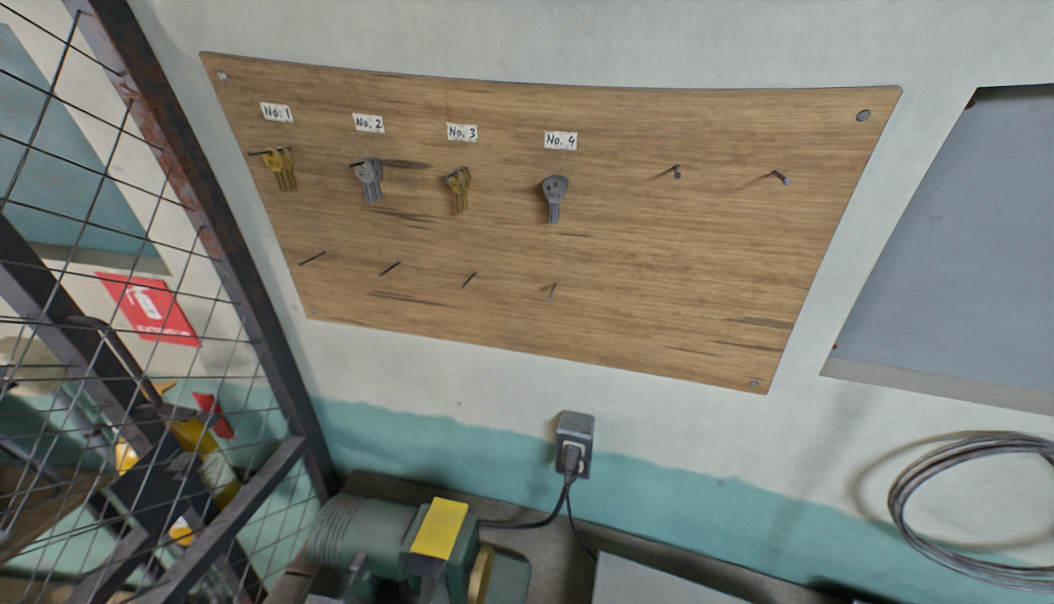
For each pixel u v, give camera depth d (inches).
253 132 21.74
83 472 45.51
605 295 22.02
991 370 22.12
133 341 34.10
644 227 19.64
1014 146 17.53
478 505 34.63
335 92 19.71
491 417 30.28
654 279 20.91
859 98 15.67
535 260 21.87
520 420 29.75
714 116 16.76
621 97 17.10
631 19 16.41
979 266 19.83
